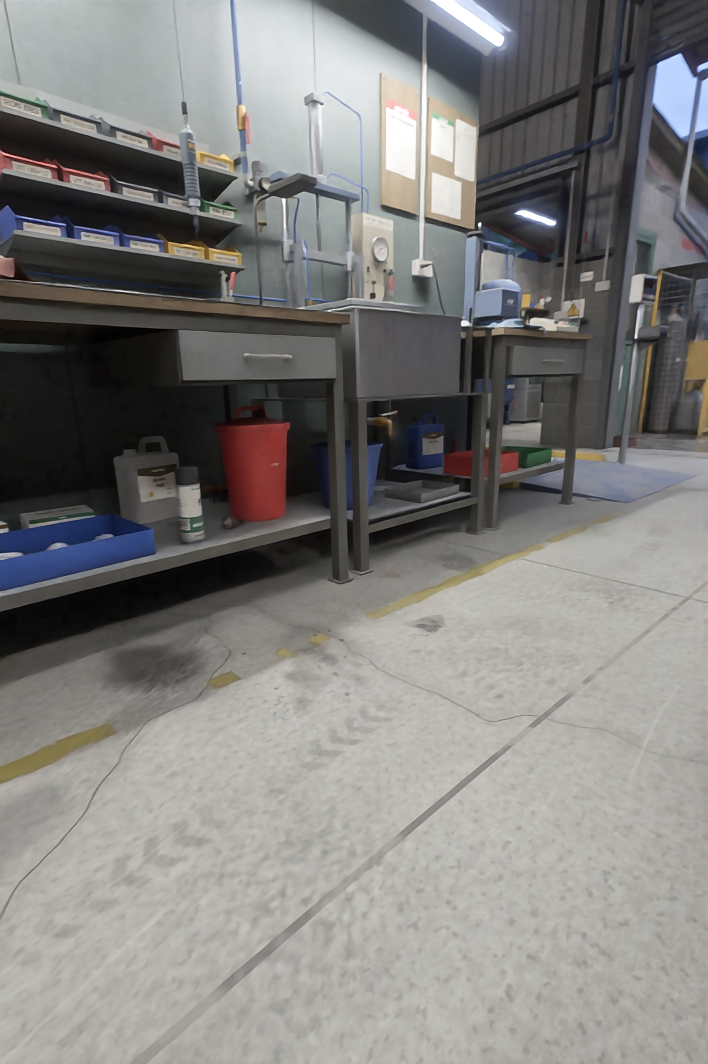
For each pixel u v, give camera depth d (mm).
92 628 1532
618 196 4683
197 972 634
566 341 2568
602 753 977
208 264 1863
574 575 1850
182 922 691
